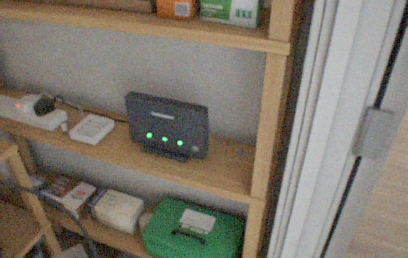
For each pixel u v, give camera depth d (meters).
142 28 0.553
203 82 0.798
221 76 0.770
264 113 0.562
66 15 0.597
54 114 0.886
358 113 0.484
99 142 0.831
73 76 0.952
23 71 1.025
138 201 1.055
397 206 1.644
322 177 0.573
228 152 0.800
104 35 0.829
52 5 0.654
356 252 1.432
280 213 0.669
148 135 0.785
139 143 0.828
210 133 0.878
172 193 1.080
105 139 0.841
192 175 0.735
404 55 0.418
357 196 0.570
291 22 0.471
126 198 1.065
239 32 0.511
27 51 0.967
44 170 1.314
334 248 0.663
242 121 0.819
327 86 0.467
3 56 1.022
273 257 0.761
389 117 0.466
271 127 0.572
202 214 0.993
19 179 0.913
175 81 0.827
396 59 0.427
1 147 0.861
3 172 1.199
